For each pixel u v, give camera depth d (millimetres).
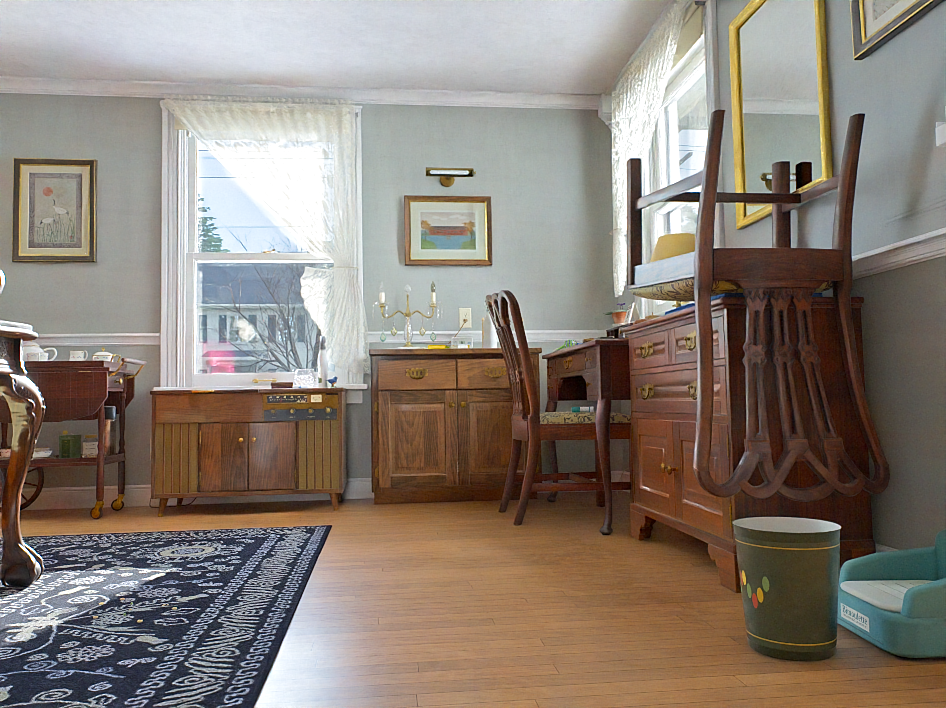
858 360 2166
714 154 2018
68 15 3504
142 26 3613
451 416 3972
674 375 2516
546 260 4471
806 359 2065
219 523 3457
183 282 4244
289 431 3763
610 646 1645
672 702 1339
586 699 1358
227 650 1650
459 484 3953
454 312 4390
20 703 1381
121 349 4170
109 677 1502
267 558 2625
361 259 4326
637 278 2443
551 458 3961
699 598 2024
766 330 2141
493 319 3519
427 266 4390
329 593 2146
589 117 4560
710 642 1661
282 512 3768
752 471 1959
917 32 1975
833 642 1555
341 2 3423
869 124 2170
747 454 1980
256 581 2287
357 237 4335
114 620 1902
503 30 3706
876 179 2141
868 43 2128
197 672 1519
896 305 2062
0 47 3805
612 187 4100
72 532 3292
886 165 2098
